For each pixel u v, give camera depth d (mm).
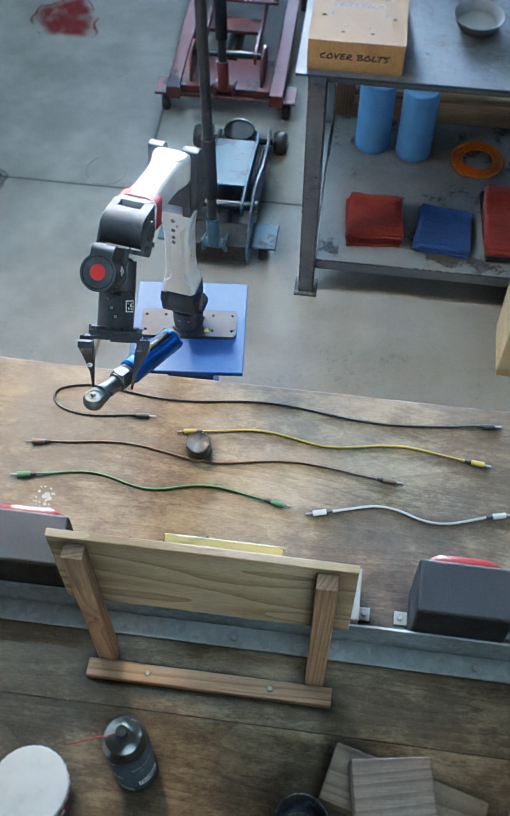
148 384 1912
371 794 1419
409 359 3017
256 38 3891
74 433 1849
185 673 1580
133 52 3841
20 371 1928
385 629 1563
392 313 3118
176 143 3554
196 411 1877
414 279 3197
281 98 3511
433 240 3036
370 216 3067
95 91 3711
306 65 2438
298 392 1902
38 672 1595
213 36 3897
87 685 1583
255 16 3969
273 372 2989
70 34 3901
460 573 1530
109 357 3019
